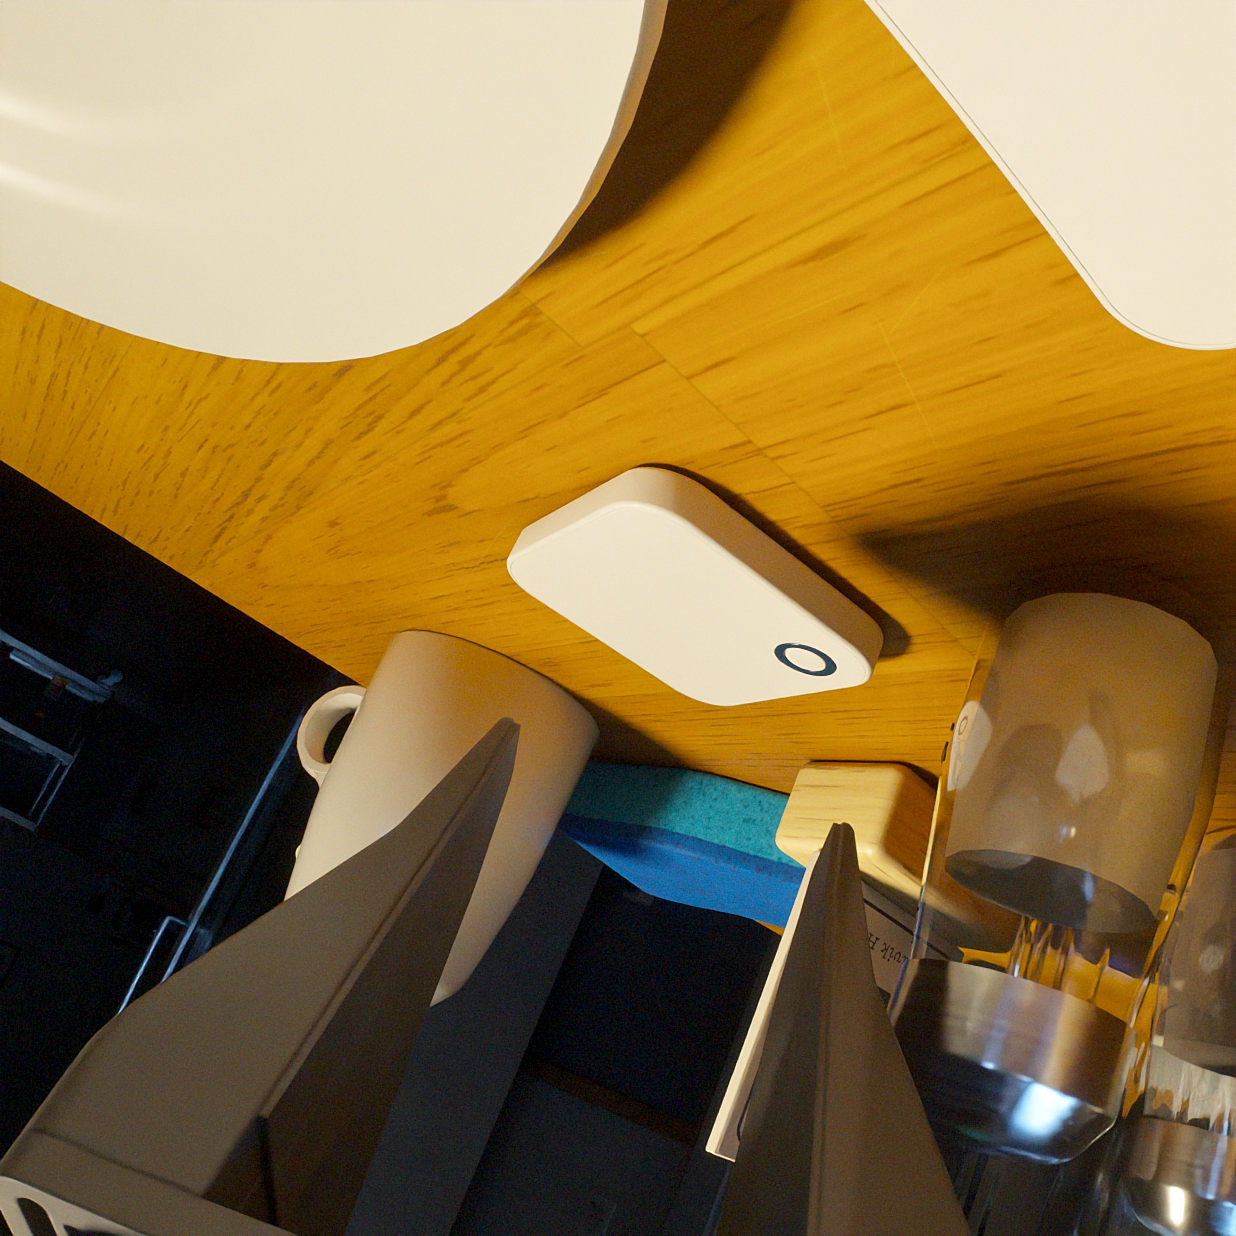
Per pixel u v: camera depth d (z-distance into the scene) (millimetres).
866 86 99
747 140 110
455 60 95
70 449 277
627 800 332
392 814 277
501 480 203
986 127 88
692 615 201
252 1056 102
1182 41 74
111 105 130
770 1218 118
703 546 176
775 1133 128
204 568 329
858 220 115
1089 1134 130
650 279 136
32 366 236
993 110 86
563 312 149
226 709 3815
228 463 245
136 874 3587
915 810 252
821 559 185
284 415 211
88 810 5229
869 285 123
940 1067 131
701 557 180
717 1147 230
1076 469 138
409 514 233
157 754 4395
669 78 107
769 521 180
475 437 191
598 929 2448
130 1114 94
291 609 333
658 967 2227
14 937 4966
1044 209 93
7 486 2946
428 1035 2172
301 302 140
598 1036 2249
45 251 152
